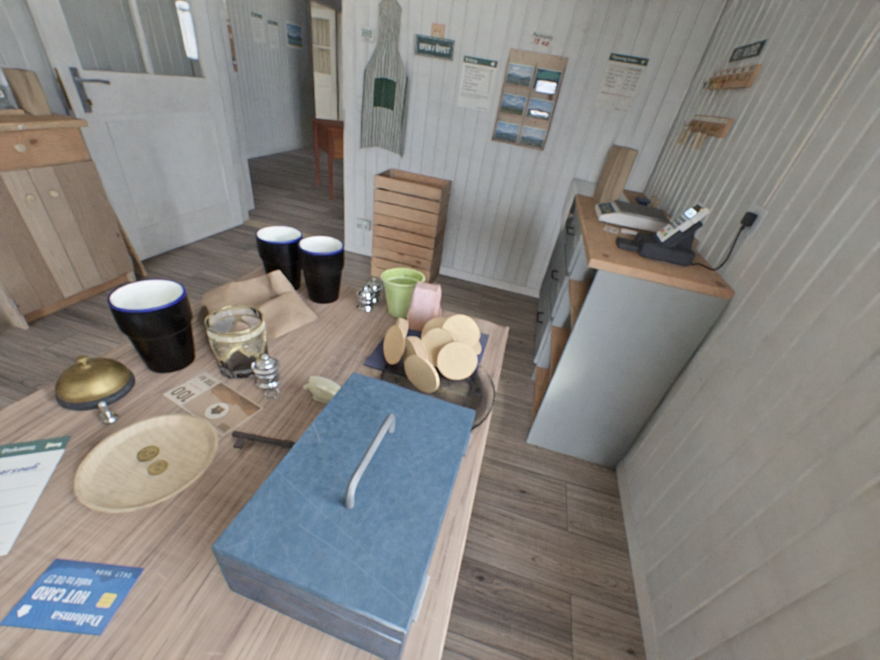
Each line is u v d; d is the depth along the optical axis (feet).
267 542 1.042
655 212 5.125
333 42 21.374
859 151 2.689
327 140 12.406
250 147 16.668
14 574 1.132
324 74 22.406
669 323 3.954
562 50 6.749
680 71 6.498
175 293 1.879
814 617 2.142
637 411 4.659
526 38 6.787
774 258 3.288
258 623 1.122
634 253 4.128
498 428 5.595
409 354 1.998
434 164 8.385
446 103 7.663
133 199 7.514
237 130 10.266
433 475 1.296
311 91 19.763
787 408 2.710
